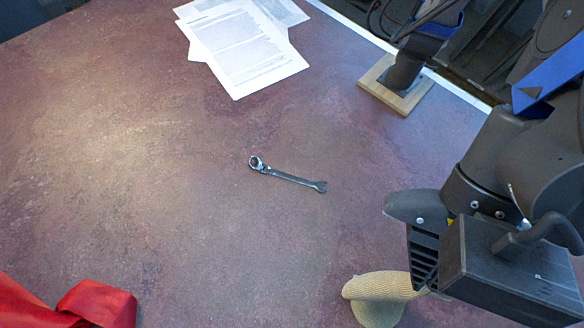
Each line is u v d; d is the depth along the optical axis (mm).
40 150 553
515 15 1787
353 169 593
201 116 618
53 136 568
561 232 148
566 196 147
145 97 628
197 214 524
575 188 144
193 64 681
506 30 1843
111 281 464
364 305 477
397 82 663
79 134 575
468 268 170
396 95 676
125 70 656
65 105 602
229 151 587
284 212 540
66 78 632
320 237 525
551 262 178
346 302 480
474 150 224
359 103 672
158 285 467
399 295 336
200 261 489
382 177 590
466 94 718
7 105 590
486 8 1867
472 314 489
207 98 641
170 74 662
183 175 555
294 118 637
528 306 167
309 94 671
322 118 643
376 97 684
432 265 279
